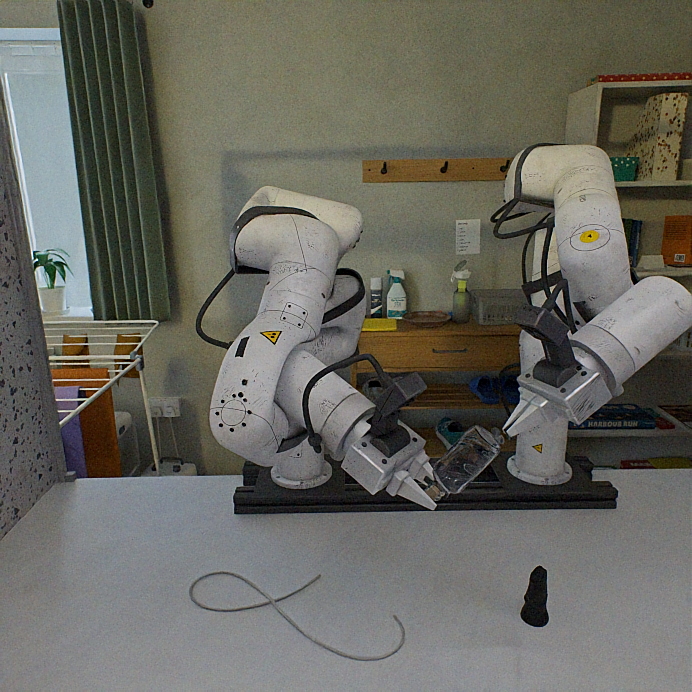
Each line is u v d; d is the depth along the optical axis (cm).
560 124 238.5
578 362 63.4
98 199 234.8
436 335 229.3
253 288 257.6
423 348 232.1
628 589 90.9
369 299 258.8
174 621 85.4
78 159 231.2
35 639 82.7
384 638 81.6
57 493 121.9
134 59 221.2
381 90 235.1
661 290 63.8
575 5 226.7
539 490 111.0
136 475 261.5
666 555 99.0
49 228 263.5
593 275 66.4
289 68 233.0
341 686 74.0
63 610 88.2
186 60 232.3
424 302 259.1
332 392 66.7
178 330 263.1
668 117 210.9
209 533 106.8
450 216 248.7
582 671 75.9
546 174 86.1
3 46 241.7
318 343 108.2
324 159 242.4
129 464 251.8
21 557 101.0
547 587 91.4
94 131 222.7
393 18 228.0
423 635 82.0
